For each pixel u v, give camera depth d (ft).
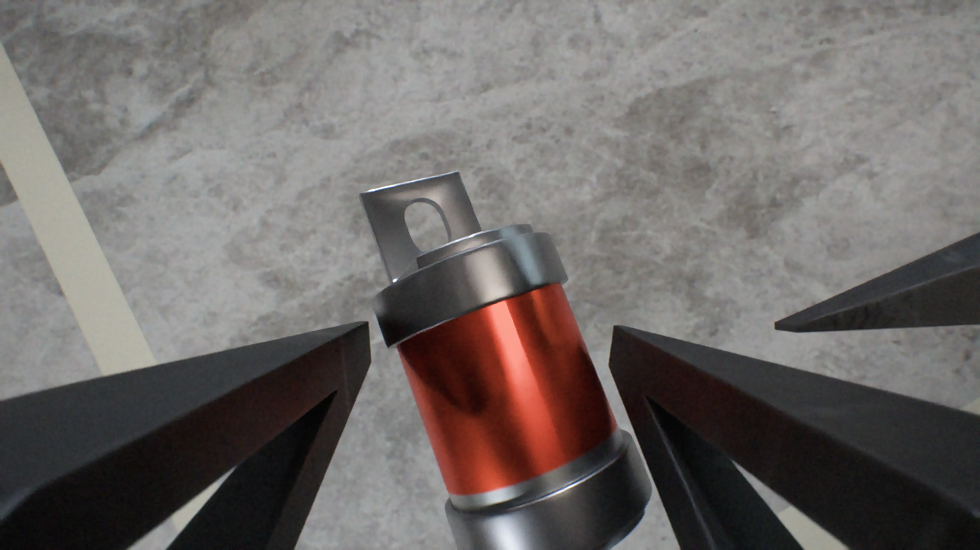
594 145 0.919
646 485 0.311
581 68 0.927
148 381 0.198
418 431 0.913
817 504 0.166
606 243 0.909
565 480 0.285
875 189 0.886
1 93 0.993
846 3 0.904
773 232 0.893
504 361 0.292
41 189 0.978
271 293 0.942
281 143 0.955
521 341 0.296
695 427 0.244
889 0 0.900
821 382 0.214
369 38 0.954
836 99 0.897
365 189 0.941
